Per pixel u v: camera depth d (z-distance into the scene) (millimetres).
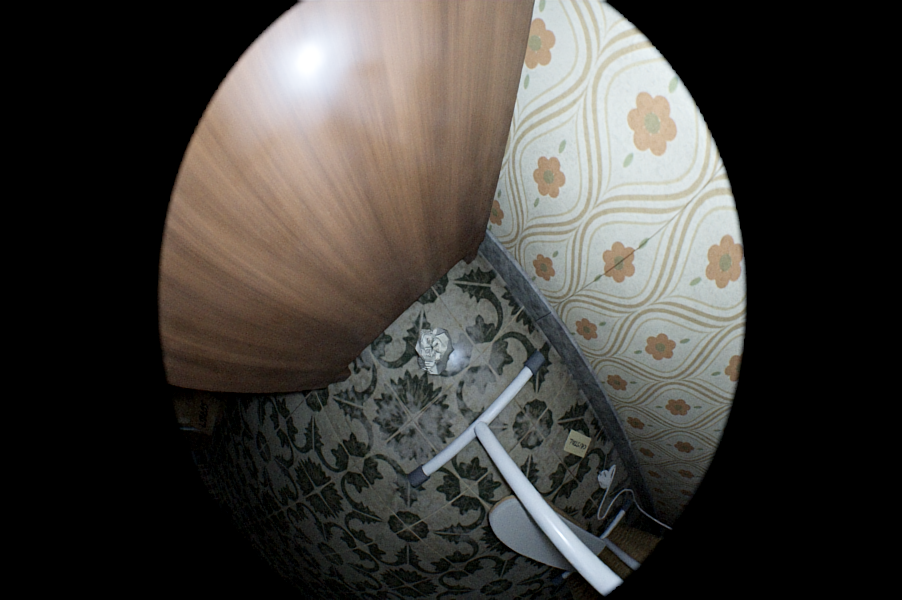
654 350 143
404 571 208
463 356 387
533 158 188
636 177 91
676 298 93
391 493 296
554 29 51
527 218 266
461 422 349
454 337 398
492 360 384
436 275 332
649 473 173
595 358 281
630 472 249
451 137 131
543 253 280
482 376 375
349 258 150
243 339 86
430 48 58
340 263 145
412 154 120
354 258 155
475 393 366
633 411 215
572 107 104
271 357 129
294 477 273
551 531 110
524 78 117
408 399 361
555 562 137
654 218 92
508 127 161
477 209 262
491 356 387
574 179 158
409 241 203
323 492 275
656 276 114
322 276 136
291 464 285
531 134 166
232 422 274
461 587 186
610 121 82
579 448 316
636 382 192
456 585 191
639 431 205
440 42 56
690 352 80
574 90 89
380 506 282
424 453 329
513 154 209
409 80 71
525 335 398
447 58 69
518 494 179
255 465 247
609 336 225
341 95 54
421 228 202
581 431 330
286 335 135
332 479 292
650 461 171
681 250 73
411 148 115
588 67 60
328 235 115
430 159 136
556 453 319
